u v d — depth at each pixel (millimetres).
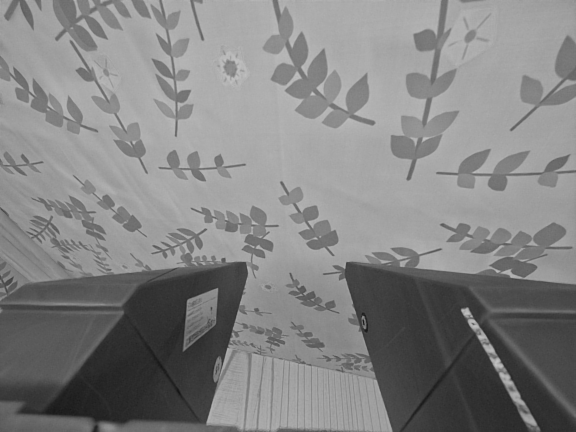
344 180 150
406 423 58
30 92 161
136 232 239
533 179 125
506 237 150
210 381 73
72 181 211
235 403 330
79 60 139
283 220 184
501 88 104
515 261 160
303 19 104
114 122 161
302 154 145
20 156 205
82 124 168
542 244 148
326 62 112
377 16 98
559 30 90
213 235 215
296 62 115
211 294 74
